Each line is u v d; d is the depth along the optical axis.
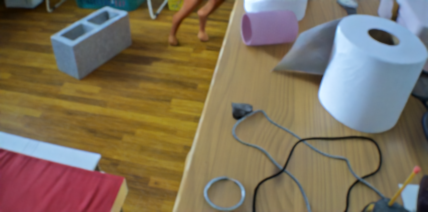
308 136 0.311
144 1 2.577
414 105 0.353
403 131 0.319
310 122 0.325
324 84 0.340
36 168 0.441
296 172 0.278
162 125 1.544
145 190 1.270
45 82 1.754
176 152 1.425
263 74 0.383
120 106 1.631
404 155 0.294
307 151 0.296
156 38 2.137
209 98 0.347
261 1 0.471
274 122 0.320
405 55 0.273
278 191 0.263
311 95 0.358
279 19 0.406
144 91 1.725
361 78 0.287
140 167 1.354
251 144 0.298
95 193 0.418
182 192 0.259
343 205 0.253
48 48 2.022
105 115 1.577
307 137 0.310
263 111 0.332
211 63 1.942
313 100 0.351
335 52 0.311
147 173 1.333
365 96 0.293
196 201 0.253
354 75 0.291
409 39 0.298
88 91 1.709
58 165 0.448
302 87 0.368
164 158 1.396
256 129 0.315
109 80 1.786
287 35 0.414
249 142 0.302
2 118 1.522
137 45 2.066
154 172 1.338
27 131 1.468
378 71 0.273
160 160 1.387
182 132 1.516
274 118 0.328
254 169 0.279
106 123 1.537
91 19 1.894
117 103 1.646
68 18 2.343
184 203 0.251
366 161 0.288
